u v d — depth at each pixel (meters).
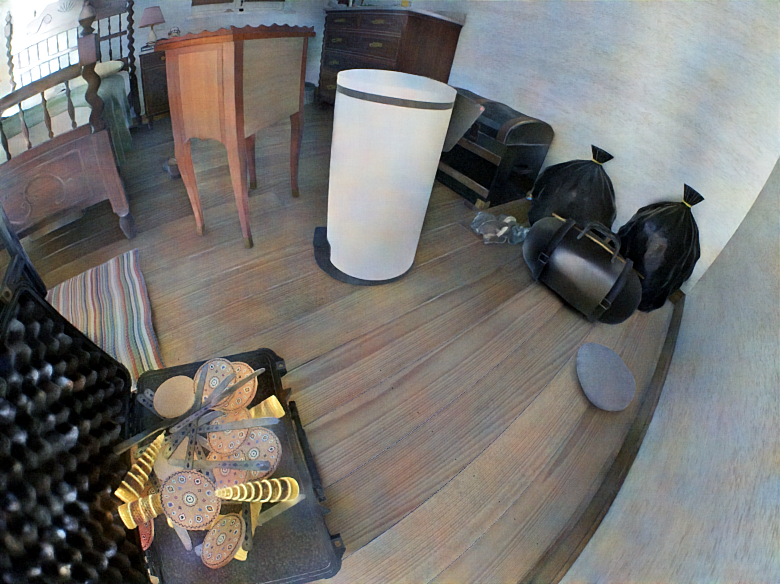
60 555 0.130
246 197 0.886
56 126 0.524
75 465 0.244
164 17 1.393
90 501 0.237
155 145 1.577
